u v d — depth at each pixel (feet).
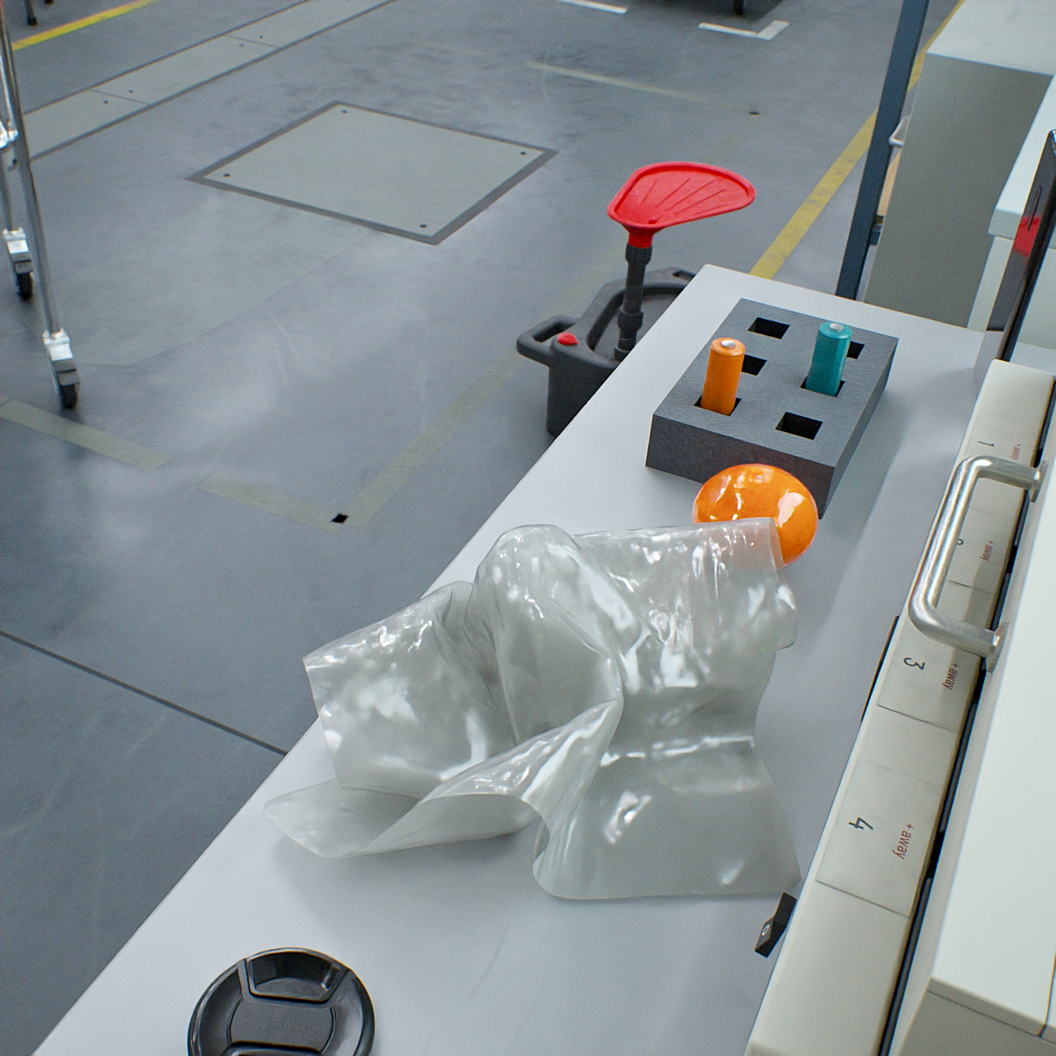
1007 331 2.390
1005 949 1.066
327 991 1.404
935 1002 1.053
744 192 6.737
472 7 13.853
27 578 5.872
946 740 1.522
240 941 1.480
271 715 5.271
